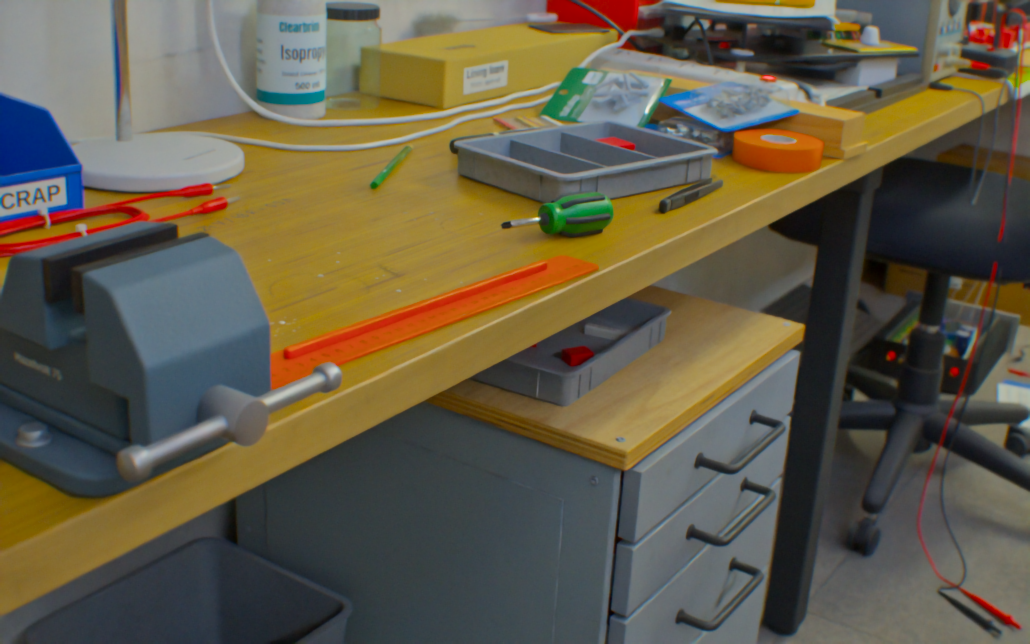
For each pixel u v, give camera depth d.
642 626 1.188
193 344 0.536
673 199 1.052
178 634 1.365
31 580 0.521
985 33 2.189
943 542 2.054
